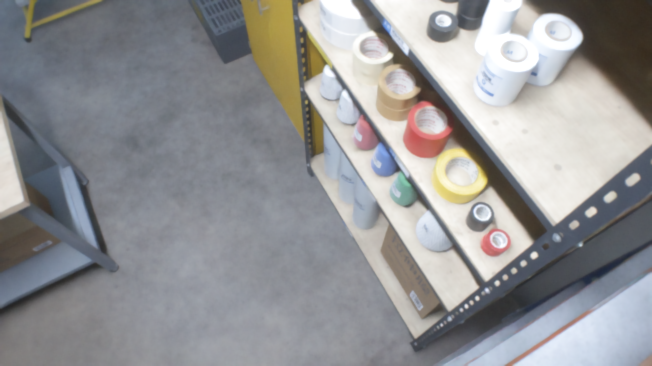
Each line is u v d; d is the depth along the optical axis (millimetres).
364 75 1246
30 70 2690
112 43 2773
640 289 587
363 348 1997
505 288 961
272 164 2398
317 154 2422
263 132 2484
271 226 2248
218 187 2343
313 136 2189
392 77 1205
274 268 2157
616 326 567
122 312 2071
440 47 870
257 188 2338
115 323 2050
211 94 2597
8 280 1935
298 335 2024
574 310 986
